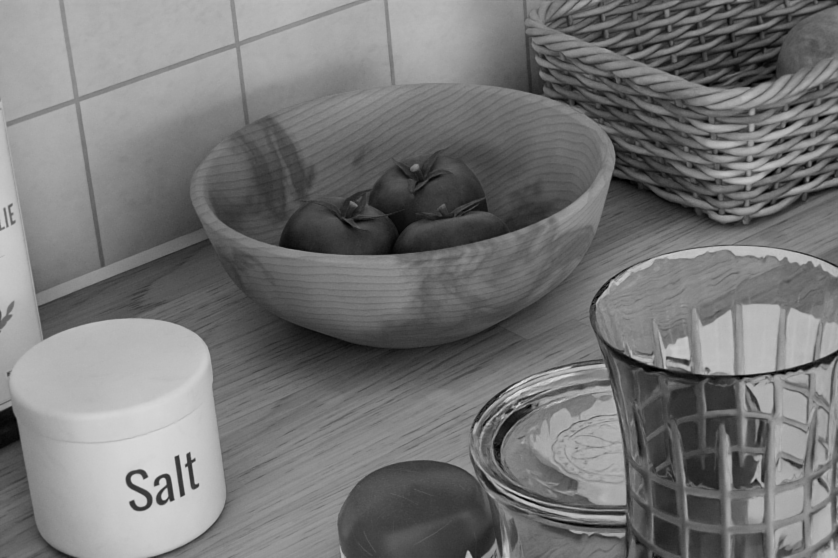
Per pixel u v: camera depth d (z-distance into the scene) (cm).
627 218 125.6
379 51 131.5
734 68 140.7
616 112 125.8
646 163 126.4
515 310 111.4
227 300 120.7
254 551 99.6
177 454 98.2
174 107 123.8
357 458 105.7
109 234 123.7
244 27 125.1
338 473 104.7
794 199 124.7
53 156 120.0
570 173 119.5
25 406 97.4
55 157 120.1
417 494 94.3
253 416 109.9
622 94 124.9
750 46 140.9
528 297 110.7
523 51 138.5
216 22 123.9
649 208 126.5
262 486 104.2
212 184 117.1
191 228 127.0
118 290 122.8
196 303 120.7
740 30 140.5
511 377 111.2
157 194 124.9
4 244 105.3
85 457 97.0
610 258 121.6
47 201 120.6
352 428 108.1
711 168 121.7
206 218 111.8
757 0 140.7
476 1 135.0
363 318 108.9
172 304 120.8
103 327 102.8
